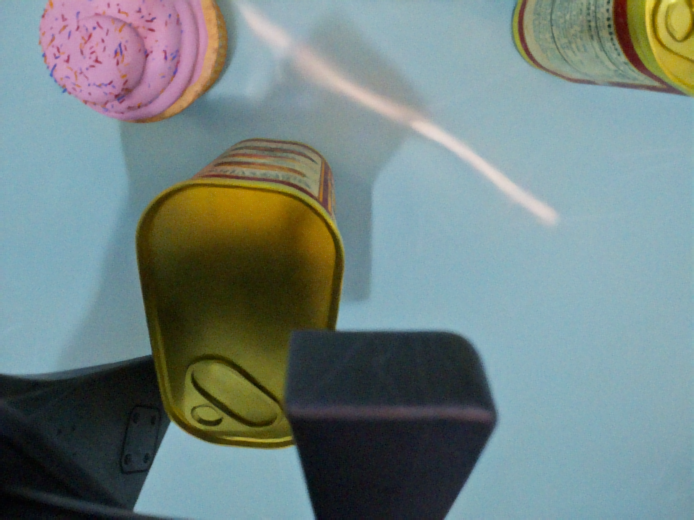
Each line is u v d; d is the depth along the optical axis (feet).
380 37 0.491
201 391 0.411
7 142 0.519
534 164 0.579
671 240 0.655
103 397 0.319
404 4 0.473
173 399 0.416
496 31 0.490
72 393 0.280
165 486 0.927
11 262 0.612
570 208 0.616
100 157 0.542
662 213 0.628
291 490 0.943
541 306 0.706
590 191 0.603
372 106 0.532
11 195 0.558
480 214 0.614
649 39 0.257
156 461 0.874
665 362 0.812
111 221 0.589
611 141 0.565
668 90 0.326
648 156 0.578
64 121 0.514
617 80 0.381
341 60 0.502
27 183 0.551
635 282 0.695
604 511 1.161
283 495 0.954
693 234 0.652
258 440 0.453
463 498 1.010
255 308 0.364
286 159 0.424
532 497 1.044
